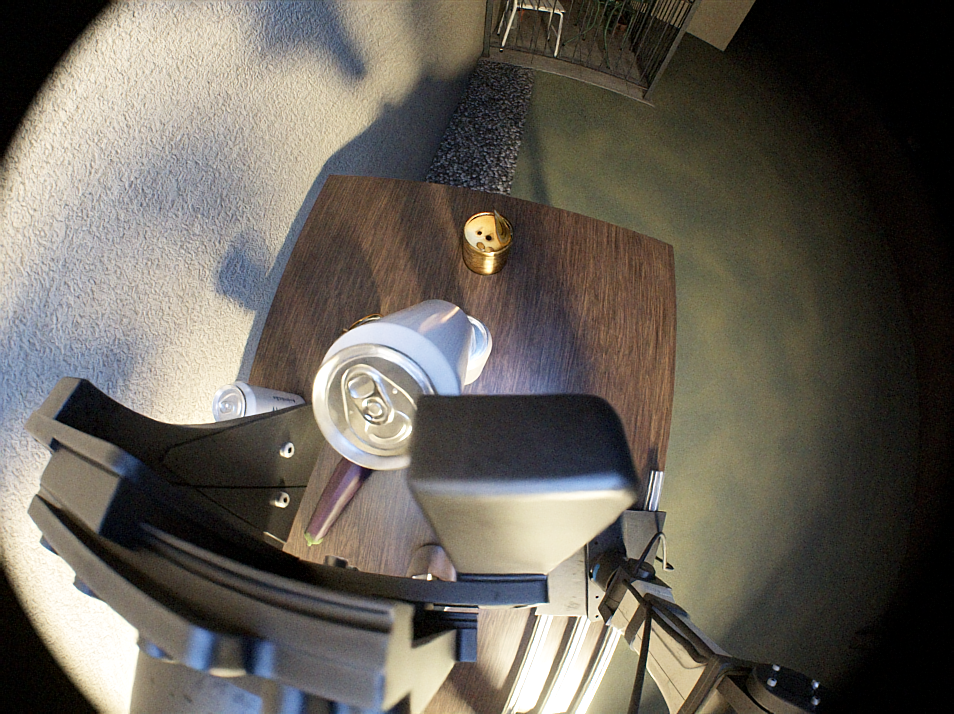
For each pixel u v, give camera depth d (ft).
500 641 1.325
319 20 1.137
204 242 1.167
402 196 1.816
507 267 1.734
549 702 1.168
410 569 1.180
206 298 1.287
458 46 3.899
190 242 1.077
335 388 0.399
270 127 1.294
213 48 0.670
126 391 0.863
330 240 1.743
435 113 4.129
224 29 0.649
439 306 0.711
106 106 0.390
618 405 1.601
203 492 0.219
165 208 0.868
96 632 0.444
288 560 0.175
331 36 1.325
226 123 0.991
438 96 3.962
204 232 1.146
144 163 0.674
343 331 1.402
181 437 0.204
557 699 1.173
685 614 0.679
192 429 0.218
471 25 4.073
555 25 6.436
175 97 0.653
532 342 1.653
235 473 0.266
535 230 1.791
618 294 1.729
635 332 1.686
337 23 1.292
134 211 0.719
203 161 0.969
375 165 2.839
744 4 4.660
